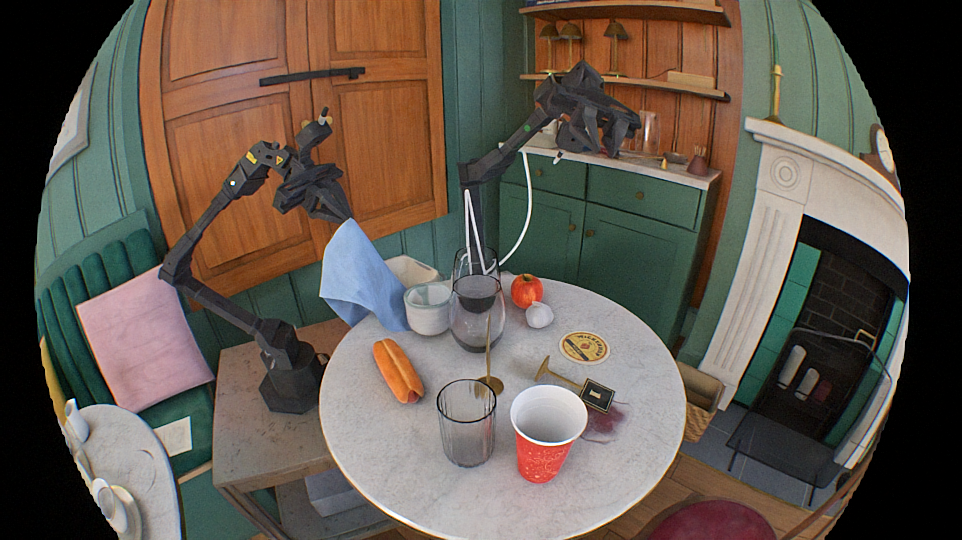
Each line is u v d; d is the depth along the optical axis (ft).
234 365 2.722
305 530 2.548
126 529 0.615
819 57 1.839
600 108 1.579
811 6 1.317
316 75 3.271
